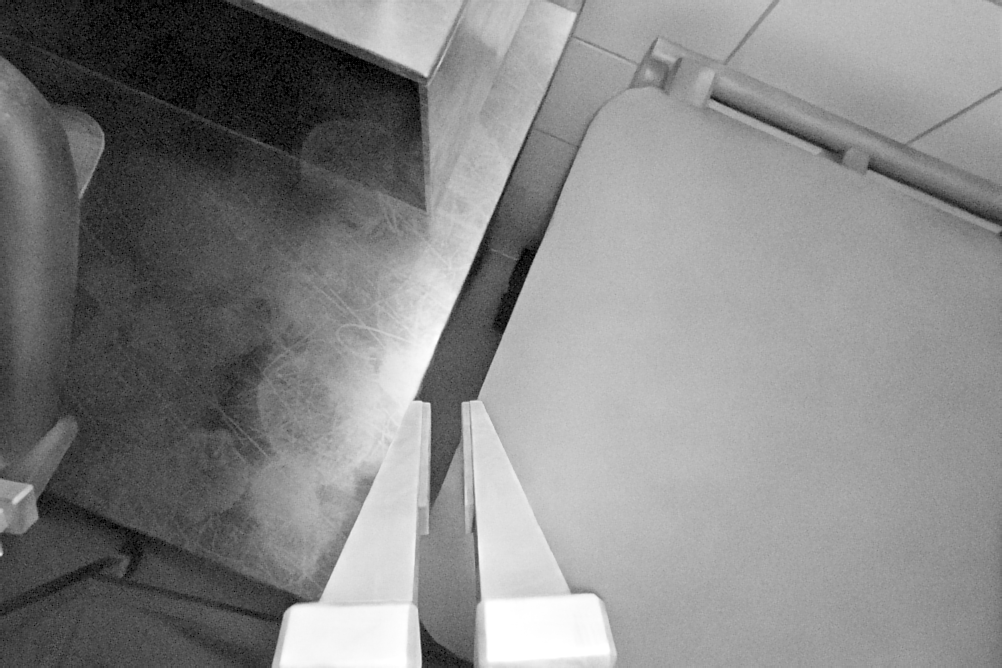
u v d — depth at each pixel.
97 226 0.469
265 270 0.476
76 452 0.445
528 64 0.521
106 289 0.463
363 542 0.105
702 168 0.440
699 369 0.416
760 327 0.424
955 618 0.408
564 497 0.397
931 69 0.461
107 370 0.455
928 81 0.472
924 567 0.411
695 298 0.423
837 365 0.426
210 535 0.445
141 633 1.198
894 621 0.404
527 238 1.206
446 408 1.315
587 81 0.644
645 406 0.409
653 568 0.394
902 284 0.439
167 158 0.482
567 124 0.743
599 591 0.390
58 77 0.483
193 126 0.487
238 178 0.484
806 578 0.402
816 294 0.432
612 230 0.432
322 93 0.495
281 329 0.471
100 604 1.199
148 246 0.470
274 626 1.032
